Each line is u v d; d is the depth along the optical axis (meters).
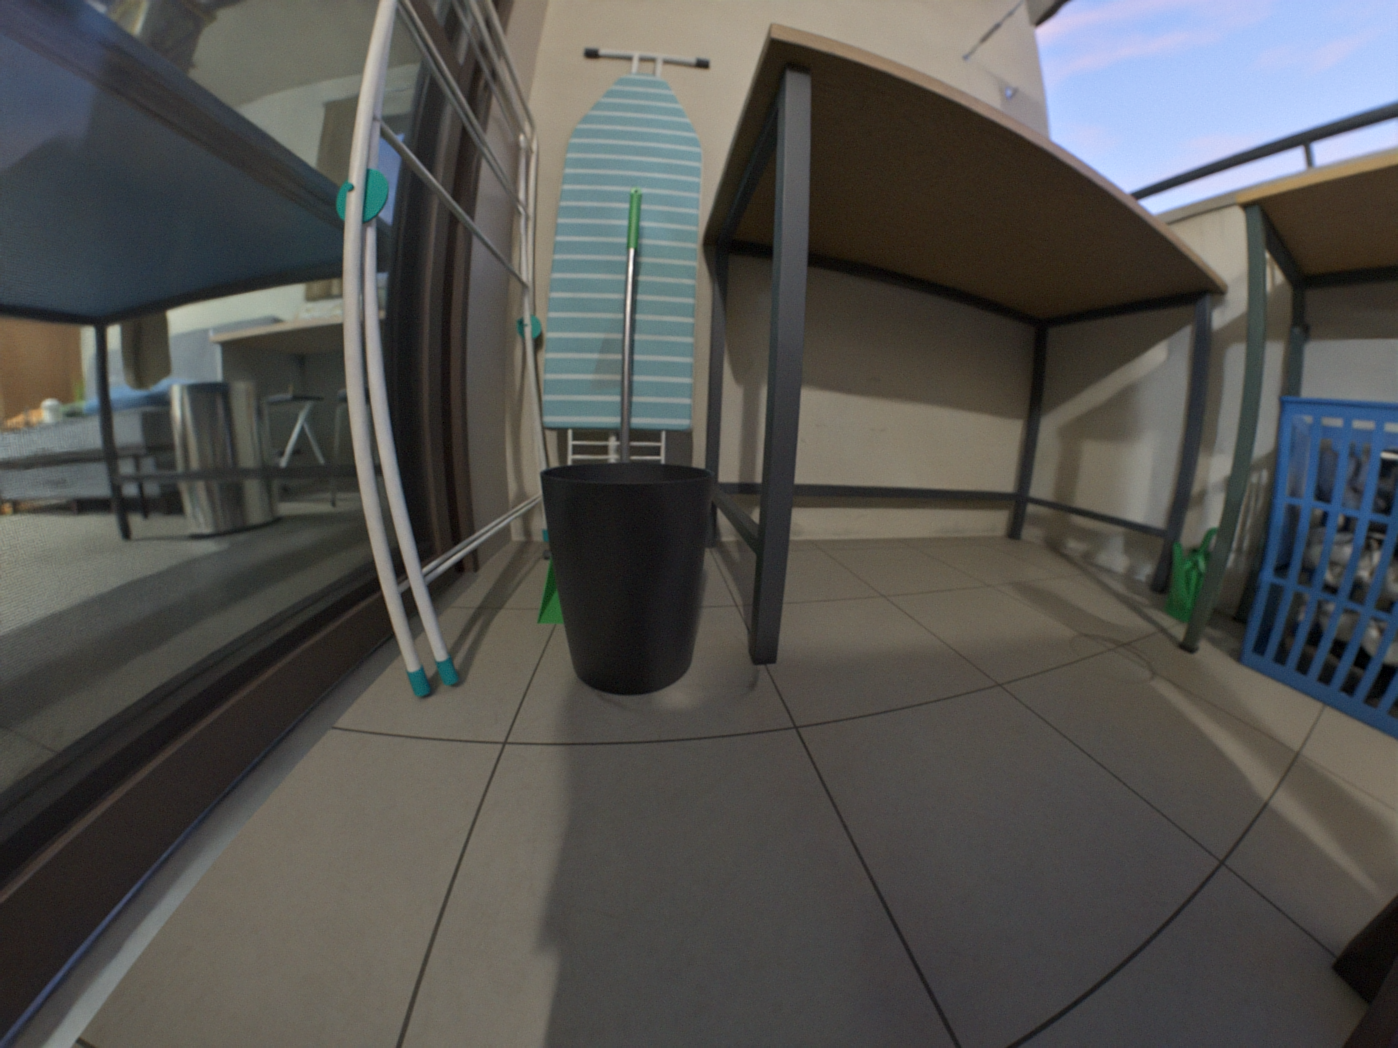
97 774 0.082
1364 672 0.207
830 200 0.621
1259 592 0.366
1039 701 0.393
